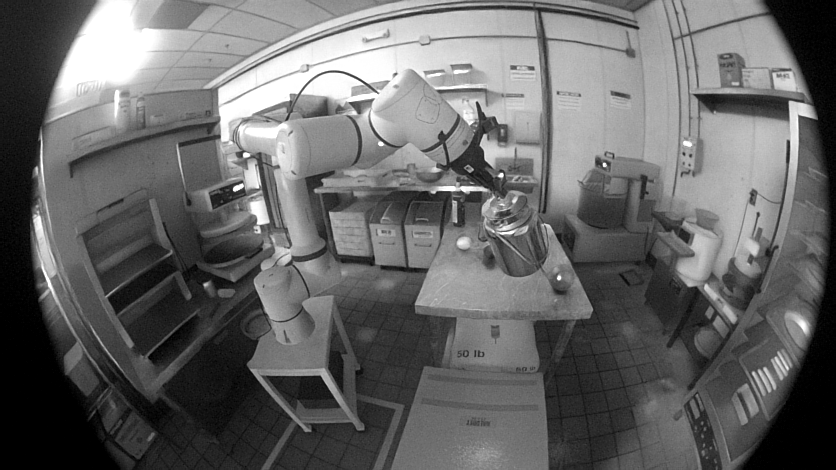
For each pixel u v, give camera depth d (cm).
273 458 69.5
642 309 156.8
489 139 267.3
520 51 221.9
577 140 244.0
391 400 119.2
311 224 90.0
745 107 56.3
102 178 47.3
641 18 148.3
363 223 248.1
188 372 89.0
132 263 54.8
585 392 105.5
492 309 74.8
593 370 118.9
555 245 111.2
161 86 206.6
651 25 137.1
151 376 39.1
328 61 266.2
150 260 59.2
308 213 88.5
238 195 120.2
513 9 202.4
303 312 89.3
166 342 59.2
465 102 257.5
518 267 60.4
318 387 95.6
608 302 176.7
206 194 98.1
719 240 90.7
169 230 102.8
